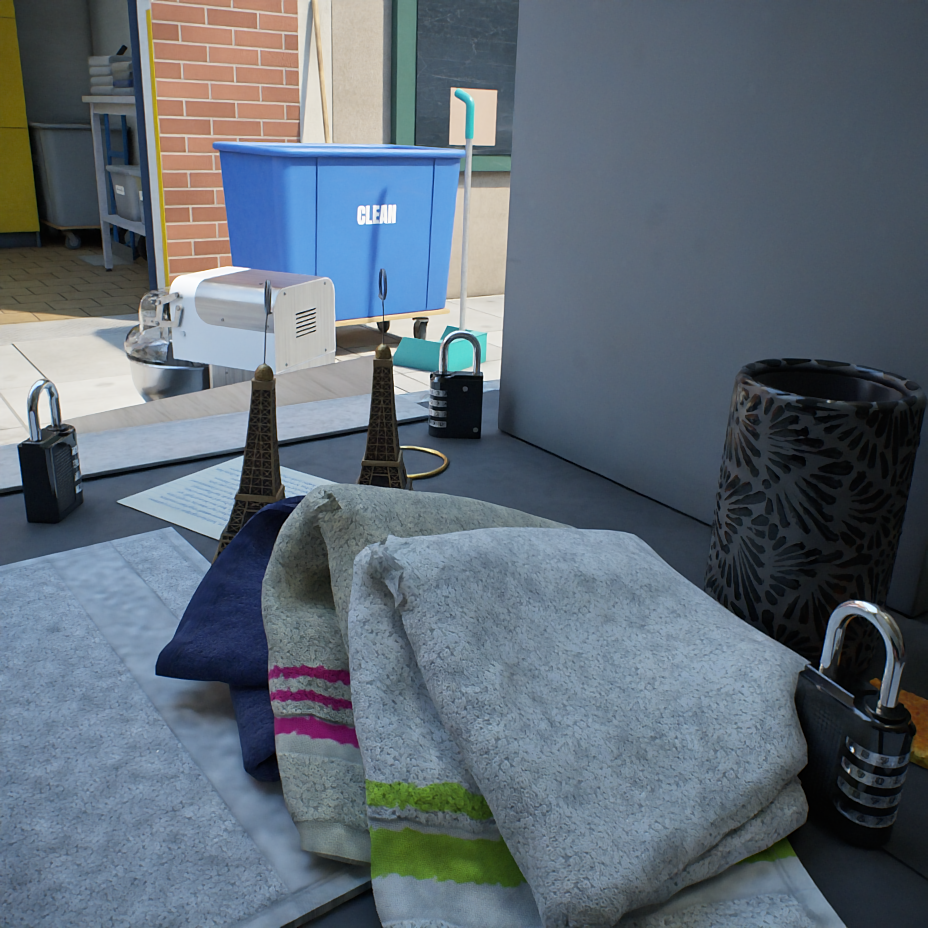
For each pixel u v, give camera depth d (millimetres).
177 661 424
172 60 3529
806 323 566
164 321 2218
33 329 3663
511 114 4415
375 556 360
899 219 507
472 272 4626
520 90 745
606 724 354
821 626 463
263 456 536
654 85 632
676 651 402
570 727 346
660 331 665
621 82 656
